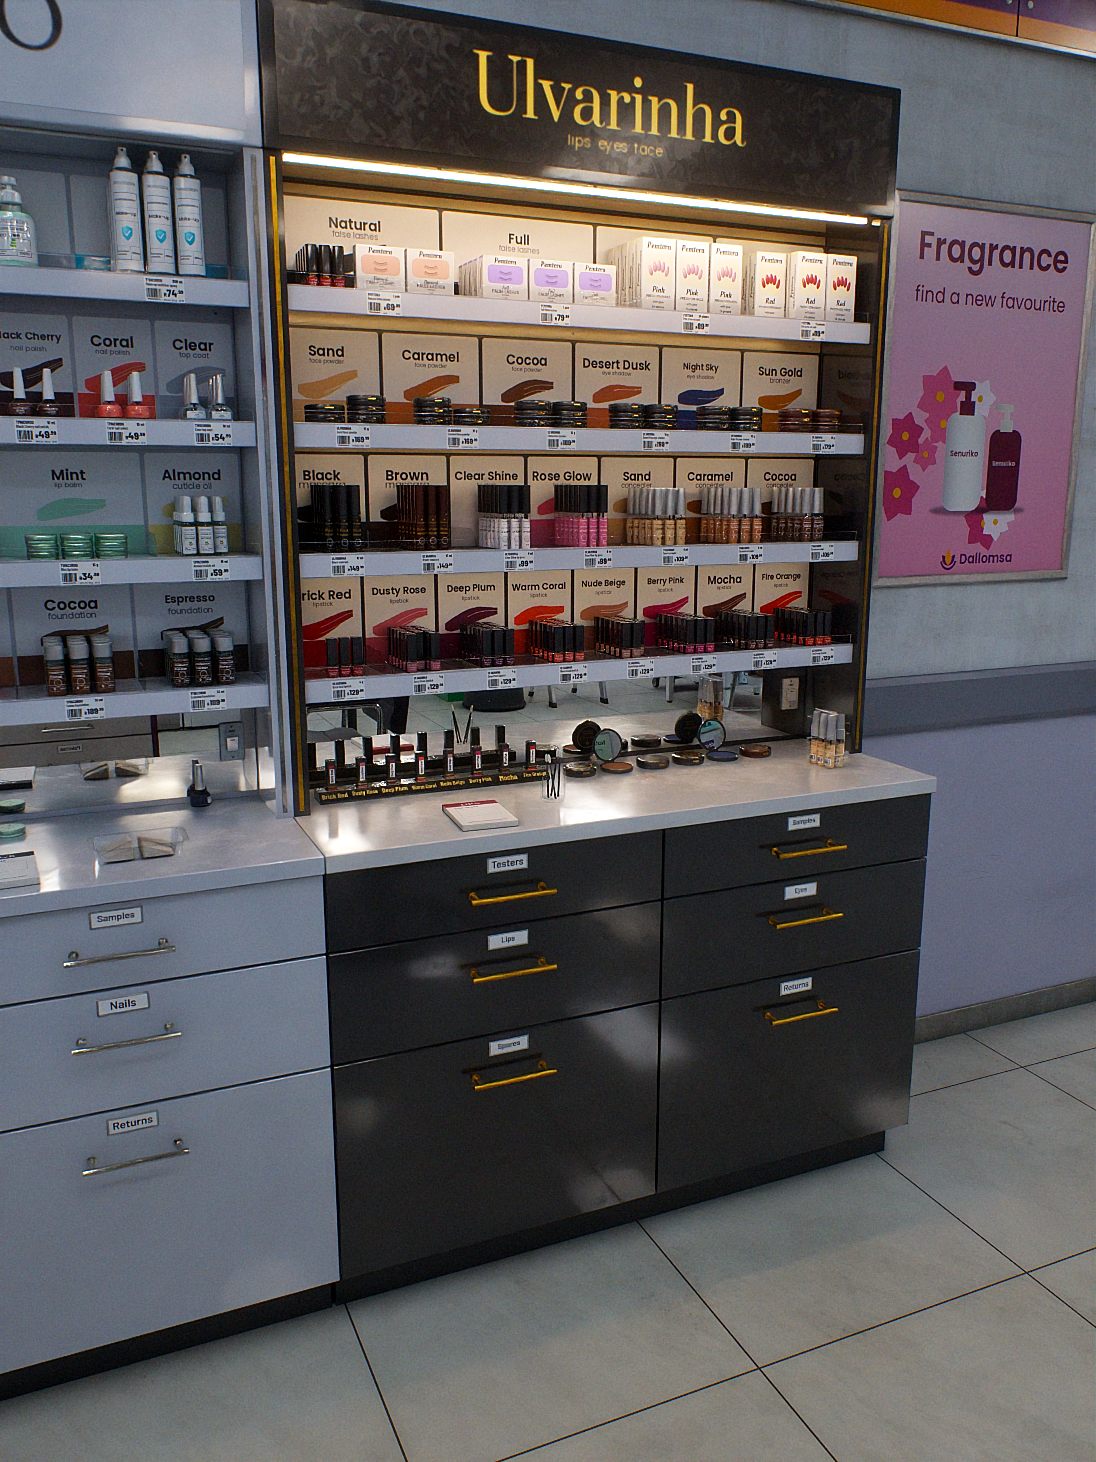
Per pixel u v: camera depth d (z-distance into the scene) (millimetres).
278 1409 1878
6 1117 1745
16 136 1780
